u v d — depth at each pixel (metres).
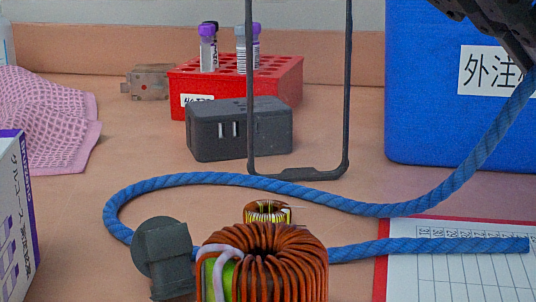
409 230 0.402
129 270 0.367
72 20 0.840
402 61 0.491
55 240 0.402
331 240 0.399
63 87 0.683
